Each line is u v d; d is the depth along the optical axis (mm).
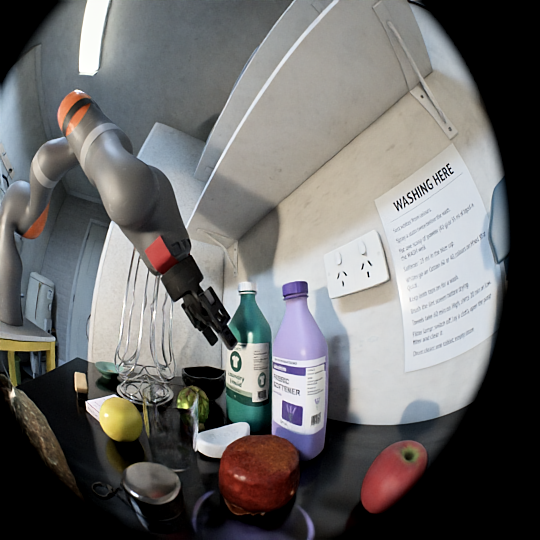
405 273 162
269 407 226
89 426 88
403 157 175
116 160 200
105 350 384
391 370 138
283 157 352
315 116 257
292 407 155
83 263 1533
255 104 251
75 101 183
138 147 1311
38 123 503
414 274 147
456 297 69
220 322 235
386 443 63
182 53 706
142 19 417
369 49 115
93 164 210
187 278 260
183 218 742
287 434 142
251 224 601
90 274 1561
